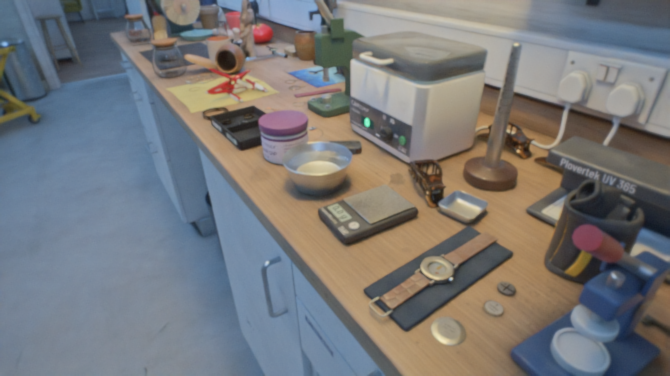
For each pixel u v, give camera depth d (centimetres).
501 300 42.7
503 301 42.6
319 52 84.3
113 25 765.2
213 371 133.2
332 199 60.5
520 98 80.1
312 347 65.9
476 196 60.1
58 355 139.9
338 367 57.6
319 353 63.6
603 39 65.8
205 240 193.2
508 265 47.2
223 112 87.5
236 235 90.7
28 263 182.1
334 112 88.8
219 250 186.6
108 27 746.8
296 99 100.0
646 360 34.5
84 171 257.4
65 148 288.6
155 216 211.7
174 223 205.9
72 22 817.1
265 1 157.7
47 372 134.3
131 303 159.9
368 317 41.3
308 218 56.5
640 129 65.3
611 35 64.7
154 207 219.1
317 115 90.3
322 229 54.2
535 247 49.8
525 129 80.6
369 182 64.5
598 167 47.2
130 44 165.1
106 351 140.9
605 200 39.0
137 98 193.2
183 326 149.5
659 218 50.0
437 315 41.2
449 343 38.2
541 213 54.1
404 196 60.7
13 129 323.2
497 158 61.2
